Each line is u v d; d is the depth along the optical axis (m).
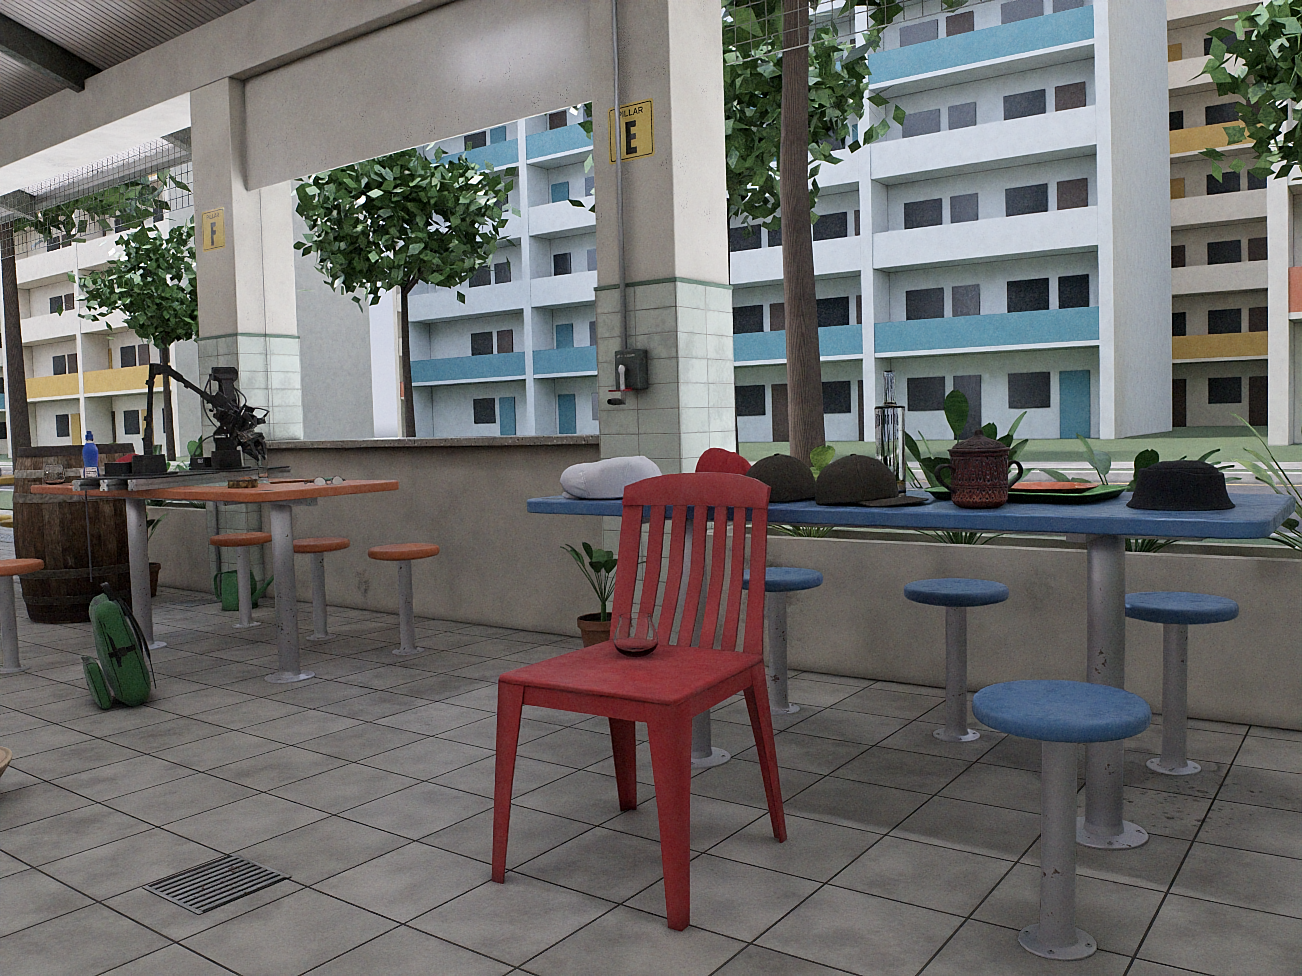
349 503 5.629
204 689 3.962
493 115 4.855
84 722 3.531
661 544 2.539
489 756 3.084
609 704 2.077
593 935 1.982
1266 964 1.774
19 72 7.115
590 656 2.364
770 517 2.454
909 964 1.837
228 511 6.130
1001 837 2.377
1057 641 3.445
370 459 5.505
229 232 5.961
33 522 5.344
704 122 4.364
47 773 2.995
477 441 4.928
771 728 2.368
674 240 4.206
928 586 3.133
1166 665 2.768
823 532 4.135
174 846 2.449
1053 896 1.862
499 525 4.993
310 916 2.082
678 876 1.991
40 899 2.167
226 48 5.876
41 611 5.417
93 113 6.784
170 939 1.990
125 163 8.346
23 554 5.391
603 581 4.648
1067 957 1.827
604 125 4.366
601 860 2.327
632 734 2.579
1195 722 3.181
